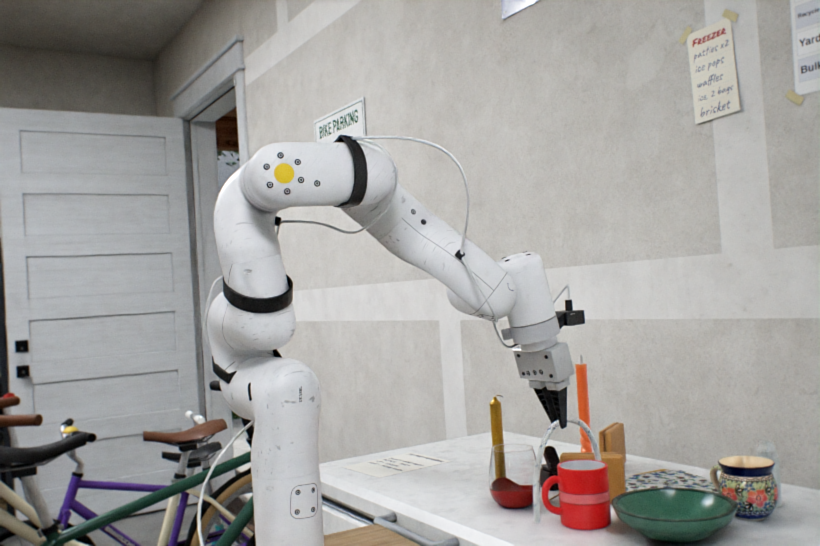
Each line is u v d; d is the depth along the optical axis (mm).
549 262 2121
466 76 2406
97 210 4679
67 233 4589
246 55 3990
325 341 3335
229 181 1102
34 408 4455
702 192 1697
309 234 3429
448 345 2548
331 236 3245
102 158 4708
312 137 3362
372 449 3018
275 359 1089
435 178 2573
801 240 1510
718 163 1660
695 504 1214
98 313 4641
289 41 3526
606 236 1940
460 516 1337
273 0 3663
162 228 4866
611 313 1936
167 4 4532
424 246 1106
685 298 1746
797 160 1510
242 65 4001
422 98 2620
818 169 1476
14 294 4422
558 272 2092
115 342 4693
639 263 1854
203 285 5010
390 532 1289
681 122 1736
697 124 1701
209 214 5067
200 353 4989
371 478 1655
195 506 4837
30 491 1889
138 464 4724
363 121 2963
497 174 2296
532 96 2152
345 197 1021
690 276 1732
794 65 1506
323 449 3397
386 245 1133
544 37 2101
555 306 2107
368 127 2941
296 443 1055
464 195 2440
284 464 1050
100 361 4633
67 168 4606
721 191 1656
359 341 3073
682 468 1576
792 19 1506
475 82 2368
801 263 1512
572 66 2016
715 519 1083
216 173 5113
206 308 1128
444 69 2504
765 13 1555
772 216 1560
